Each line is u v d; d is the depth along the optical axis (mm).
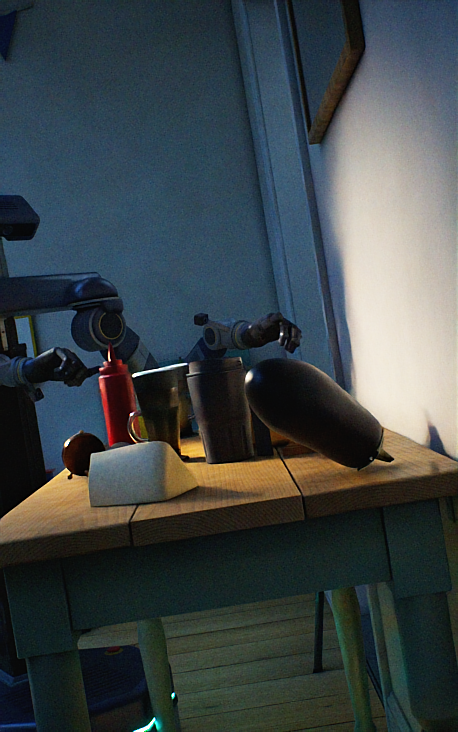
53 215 3967
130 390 1613
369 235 1551
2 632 2281
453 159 985
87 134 3963
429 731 1098
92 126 3962
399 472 1084
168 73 3961
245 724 2457
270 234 3798
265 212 3884
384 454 1151
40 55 3957
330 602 3406
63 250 3969
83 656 2407
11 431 2299
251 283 3974
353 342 1932
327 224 2043
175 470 1180
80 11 3956
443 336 1151
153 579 1081
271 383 1054
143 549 1080
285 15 2170
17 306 2163
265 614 3427
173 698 2262
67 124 3962
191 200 3968
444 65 963
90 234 3968
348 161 1642
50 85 3959
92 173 3965
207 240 3971
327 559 1081
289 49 2171
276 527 1081
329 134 1811
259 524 1040
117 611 1081
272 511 1040
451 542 1293
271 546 1081
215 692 2722
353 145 1567
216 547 1081
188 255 3971
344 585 1082
